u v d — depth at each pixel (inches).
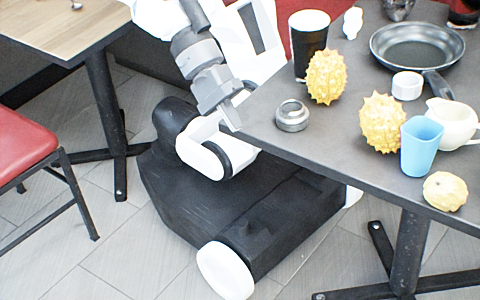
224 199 77.88
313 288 75.04
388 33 58.57
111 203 88.66
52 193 91.28
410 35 58.86
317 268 77.17
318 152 48.71
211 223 75.07
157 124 81.76
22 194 91.66
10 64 103.15
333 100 53.43
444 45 57.30
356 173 46.62
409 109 51.64
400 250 66.99
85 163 95.60
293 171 80.57
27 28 67.10
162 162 83.91
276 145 49.78
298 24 51.68
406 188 45.05
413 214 62.43
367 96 53.43
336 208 79.69
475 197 43.87
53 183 92.85
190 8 46.86
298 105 51.13
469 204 43.43
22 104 108.03
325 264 77.52
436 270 75.55
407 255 66.73
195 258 79.94
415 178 45.72
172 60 100.89
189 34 47.26
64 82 112.45
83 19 67.61
